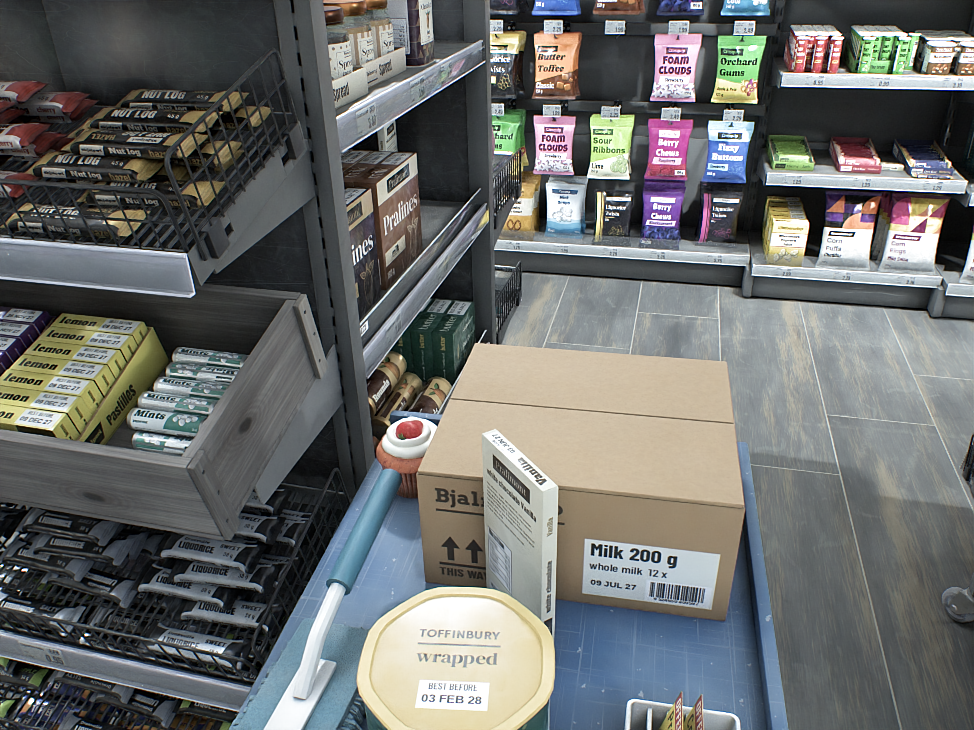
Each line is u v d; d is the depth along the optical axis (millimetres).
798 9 2933
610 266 3296
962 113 2976
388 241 1194
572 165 3408
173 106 775
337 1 1024
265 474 847
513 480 574
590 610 680
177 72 864
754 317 2984
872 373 2610
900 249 2895
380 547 754
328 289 946
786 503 2053
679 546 636
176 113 746
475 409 728
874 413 2406
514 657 512
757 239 3268
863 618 1718
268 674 616
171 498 746
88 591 981
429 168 1552
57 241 699
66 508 815
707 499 611
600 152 3022
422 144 1532
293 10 823
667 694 606
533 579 591
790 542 1927
